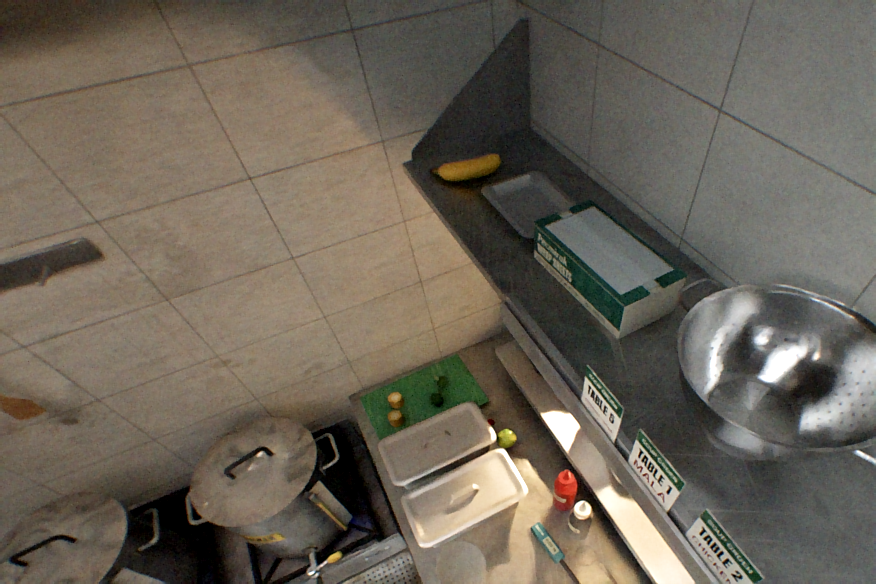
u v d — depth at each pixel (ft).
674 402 2.008
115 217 2.943
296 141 3.109
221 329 3.845
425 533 3.849
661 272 2.149
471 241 2.721
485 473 4.143
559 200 2.858
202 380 4.116
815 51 1.602
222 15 2.510
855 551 1.617
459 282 4.699
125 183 2.842
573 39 2.681
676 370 2.108
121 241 3.054
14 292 2.980
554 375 2.056
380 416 4.884
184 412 4.274
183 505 4.970
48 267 2.937
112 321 3.393
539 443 4.672
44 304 3.109
